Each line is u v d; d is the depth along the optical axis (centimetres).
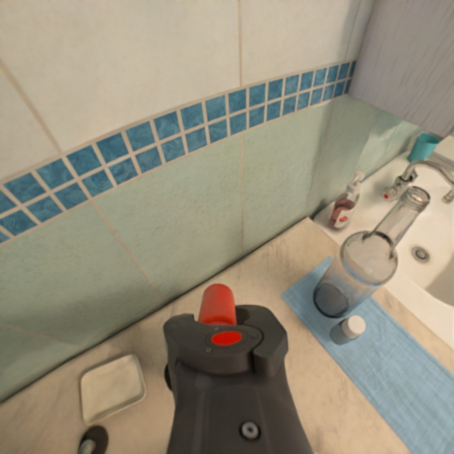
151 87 19.7
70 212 22.7
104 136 20.0
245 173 35.4
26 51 13.2
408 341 38.3
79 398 35.7
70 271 27.5
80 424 33.4
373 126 51.3
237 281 49.5
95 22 14.3
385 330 40.0
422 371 35.1
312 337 40.9
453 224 70.7
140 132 21.9
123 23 15.2
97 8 13.8
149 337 42.6
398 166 75.5
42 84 14.8
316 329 41.6
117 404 34.8
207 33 19.0
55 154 18.3
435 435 30.2
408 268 64.4
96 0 13.6
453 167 78.3
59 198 21.0
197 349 11.9
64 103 16.4
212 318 23.2
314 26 24.5
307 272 49.7
